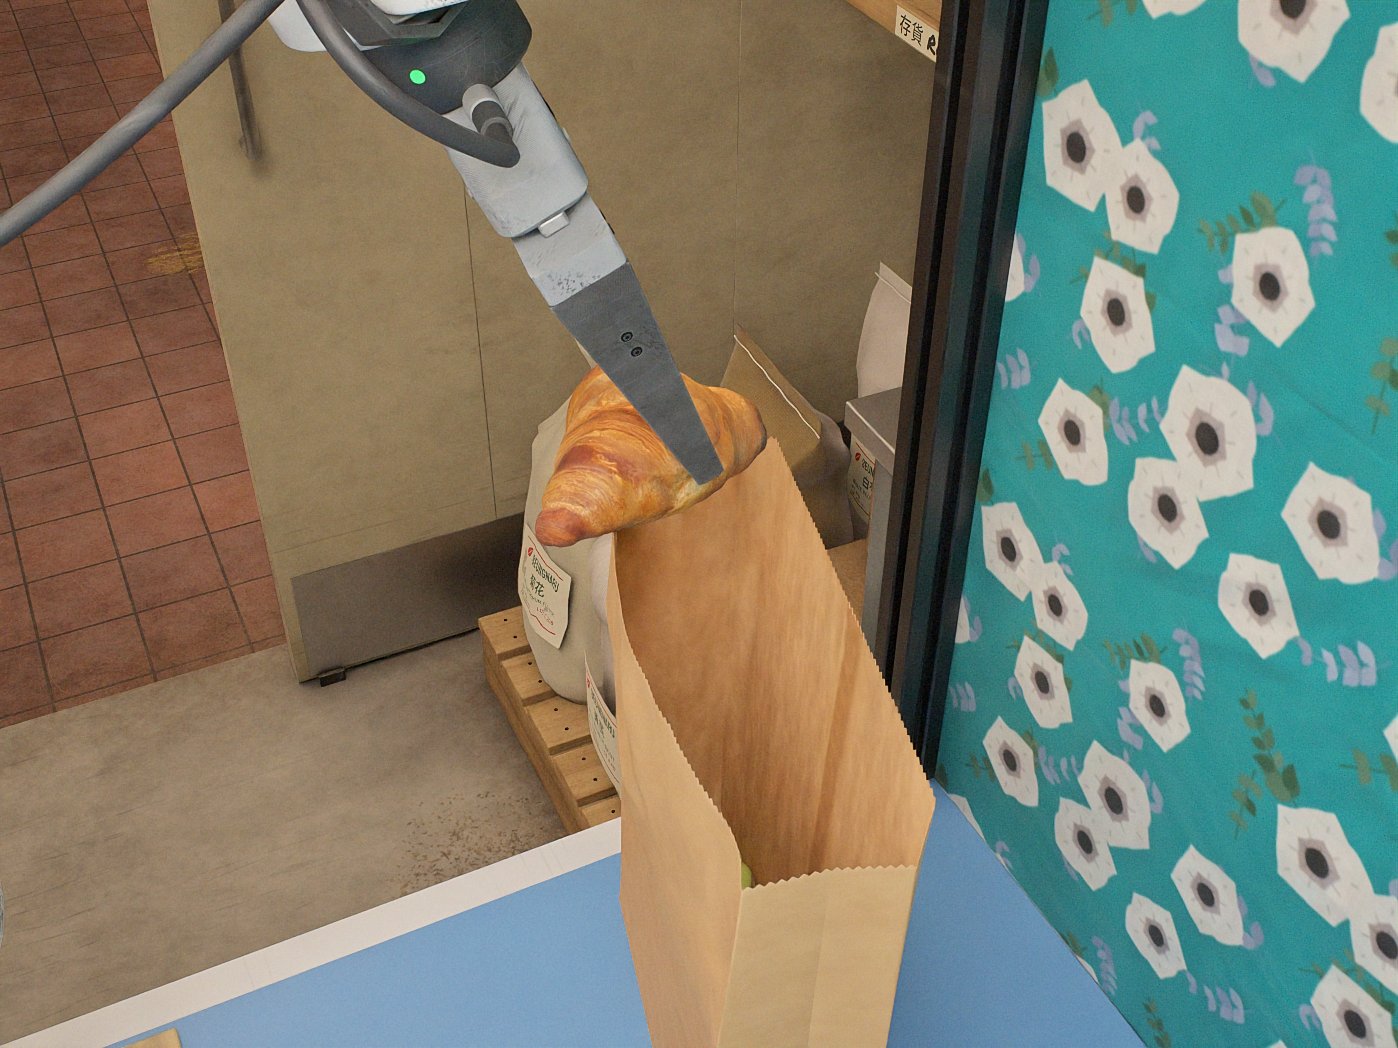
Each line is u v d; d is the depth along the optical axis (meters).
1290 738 0.799
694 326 2.387
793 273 2.410
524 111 0.506
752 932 0.651
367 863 2.202
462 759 2.352
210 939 2.104
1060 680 0.983
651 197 2.219
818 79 2.225
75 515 2.788
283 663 2.506
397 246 2.088
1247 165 0.715
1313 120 0.673
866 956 0.680
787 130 2.253
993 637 1.045
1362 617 0.729
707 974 0.718
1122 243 0.811
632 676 0.745
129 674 2.485
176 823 2.256
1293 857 0.823
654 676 0.962
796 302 2.447
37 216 0.434
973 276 0.900
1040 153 0.852
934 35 1.772
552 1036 1.014
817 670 0.807
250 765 2.341
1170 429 0.817
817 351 2.526
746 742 0.980
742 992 0.676
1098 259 0.832
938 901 1.097
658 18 2.062
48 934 2.109
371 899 2.155
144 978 2.057
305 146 1.953
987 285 0.909
